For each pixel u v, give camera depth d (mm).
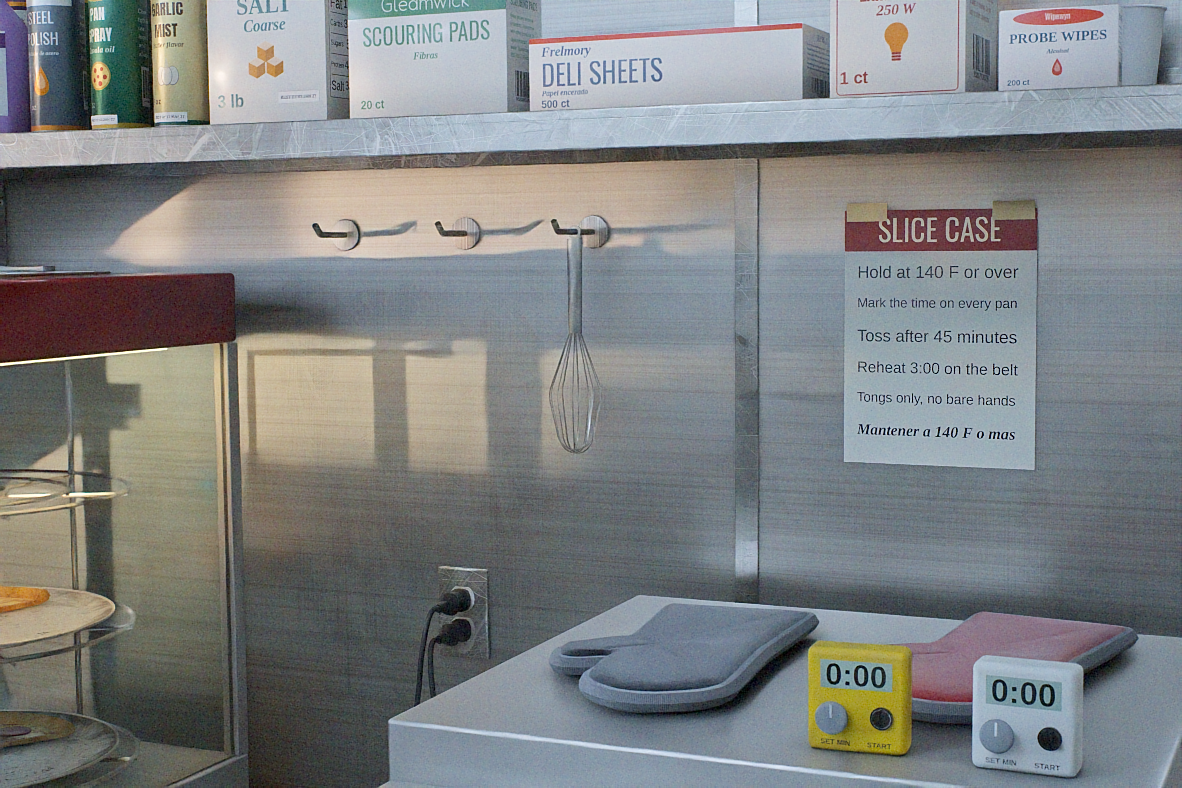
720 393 2012
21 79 2099
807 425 1973
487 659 2159
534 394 2108
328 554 2245
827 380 1959
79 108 2050
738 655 1561
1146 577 1837
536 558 2125
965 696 1422
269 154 1878
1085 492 1855
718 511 2025
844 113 1621
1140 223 1810
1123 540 1844
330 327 2216
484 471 2144
